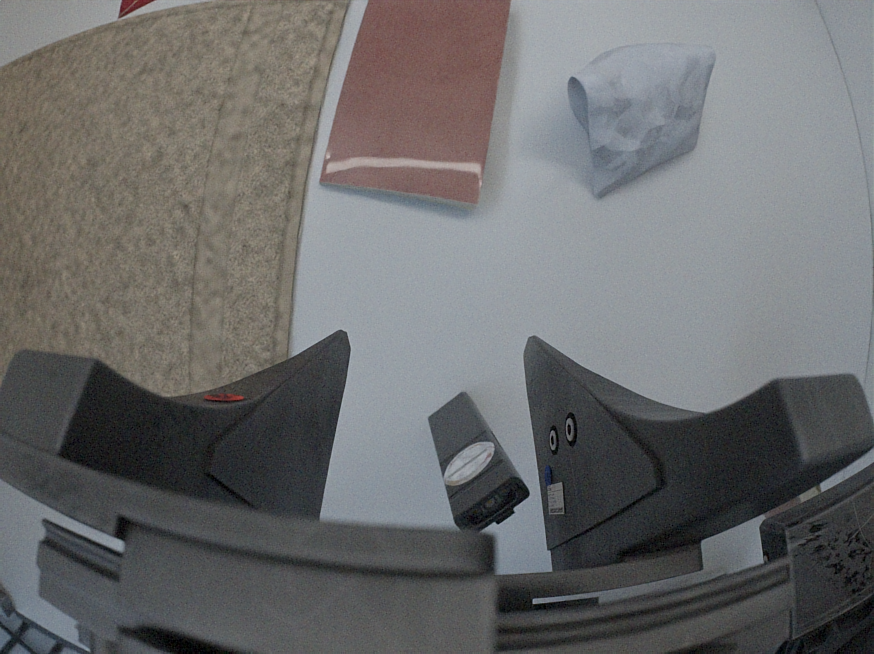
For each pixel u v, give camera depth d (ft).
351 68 0.879
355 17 0.889
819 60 1.042
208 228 0.906
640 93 0.752
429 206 0.969
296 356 0.362
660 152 0.896
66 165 0.824
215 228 0.908
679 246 1.046
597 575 0.217
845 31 0.908
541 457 0.410
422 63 0.873
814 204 1.095
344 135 0.894
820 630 0.204
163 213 0.887
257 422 0.247
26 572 0.941
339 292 0.971
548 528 0.372
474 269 0.996
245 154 0.895
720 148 1.029
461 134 0.888
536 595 0.212
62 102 0.789
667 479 0.183
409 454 1.032
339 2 0.866
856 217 1.136
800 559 0.173
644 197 1.019
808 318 1.139
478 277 0.999
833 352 1.181
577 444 0.309
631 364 1.067
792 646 0.337
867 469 0.195
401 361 1.004
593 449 0.277
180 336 0.927
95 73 0.796
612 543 0.238
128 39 0.797
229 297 0.931
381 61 0.874
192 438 0.177
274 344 0.955
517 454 1.062
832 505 0.175
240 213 0.911
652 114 0.797
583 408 0.299
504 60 0.942
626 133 0.833
